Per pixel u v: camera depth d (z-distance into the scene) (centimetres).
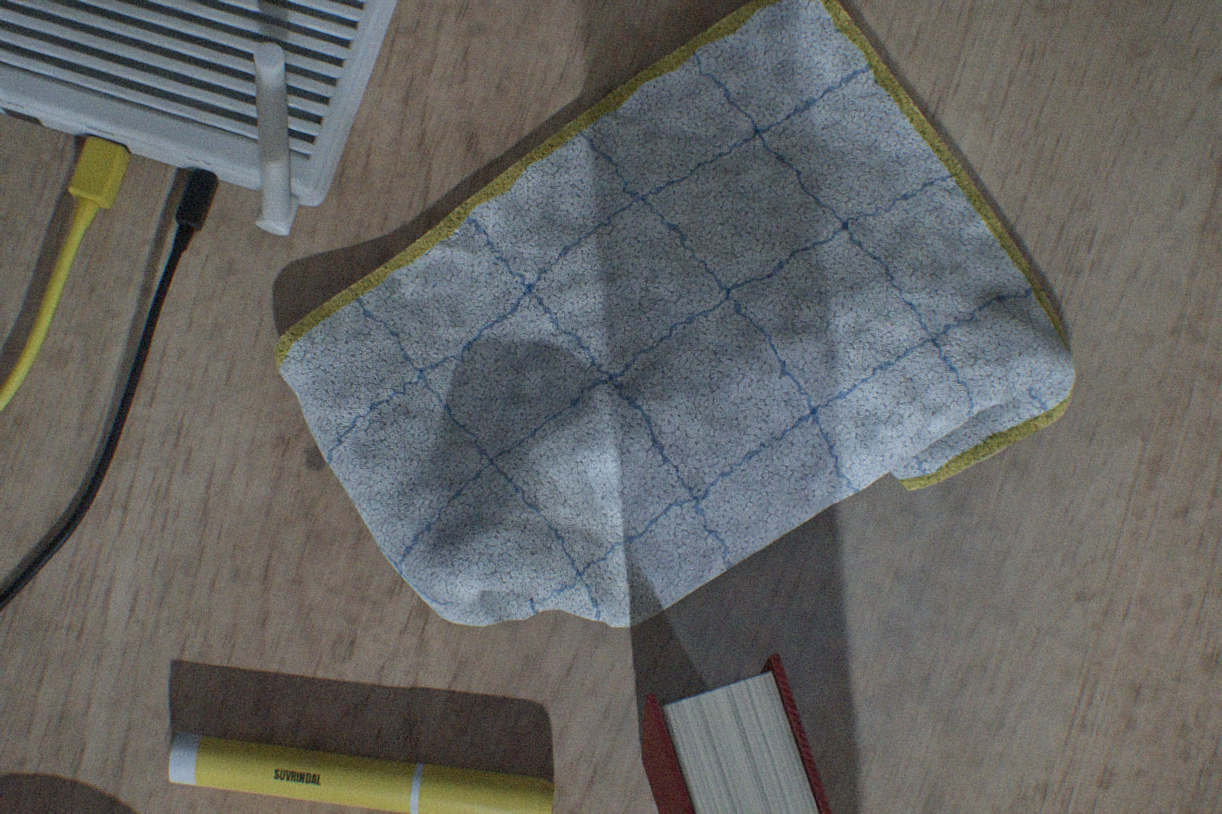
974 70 81.8
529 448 75.3
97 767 77.0
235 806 76.7
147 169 81.3
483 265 79.7
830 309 76.7
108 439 78.7
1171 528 78.3
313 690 77.5
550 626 77.8
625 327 77.0
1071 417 79.1
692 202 79.0
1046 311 79.2
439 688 77.4
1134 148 81.1
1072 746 76.7
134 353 80.0
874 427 76.3
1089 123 81.3
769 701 54.1
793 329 76.4
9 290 80.5
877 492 78.6
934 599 77.8
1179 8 82.2
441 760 76.9
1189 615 77.7
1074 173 80.9
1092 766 76.7
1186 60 81.8
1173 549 78.1
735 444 75.7
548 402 76.7
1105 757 76.7
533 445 75.4
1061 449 78.8
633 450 75.1
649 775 72.4
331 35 79.8
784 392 75.9
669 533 75.6
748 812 53.5
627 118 80.8
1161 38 81.9
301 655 77.7
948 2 82.3
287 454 79.2
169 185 81.2
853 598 77.9
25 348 78.8
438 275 79.8
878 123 80.9
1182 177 80.9
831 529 78.3
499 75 81.9
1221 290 80.0
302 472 79.0
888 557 78.1
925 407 76.5
